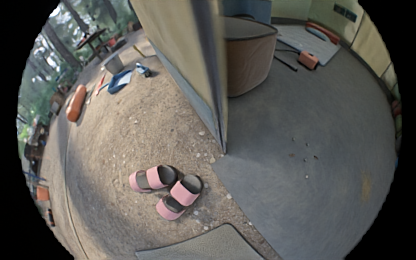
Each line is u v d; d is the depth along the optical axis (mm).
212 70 76
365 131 212
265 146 319
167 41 158
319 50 544
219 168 311
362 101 284
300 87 405
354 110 284
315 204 189
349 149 223
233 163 312
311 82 411
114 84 683
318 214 166
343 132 264
